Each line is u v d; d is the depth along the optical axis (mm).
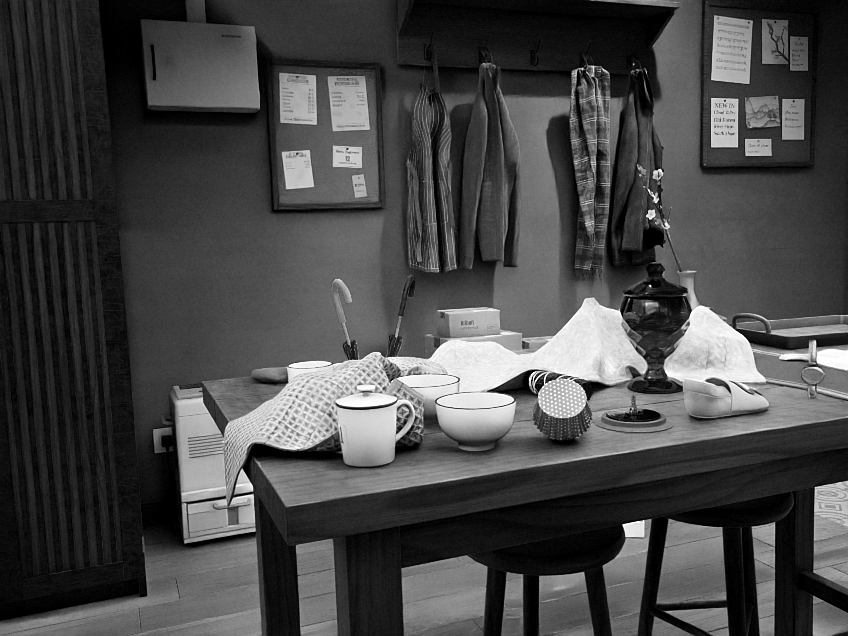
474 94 3093
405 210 3033
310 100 2844
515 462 861
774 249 3725
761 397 1050
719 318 1401
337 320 2975
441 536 889
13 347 2051
